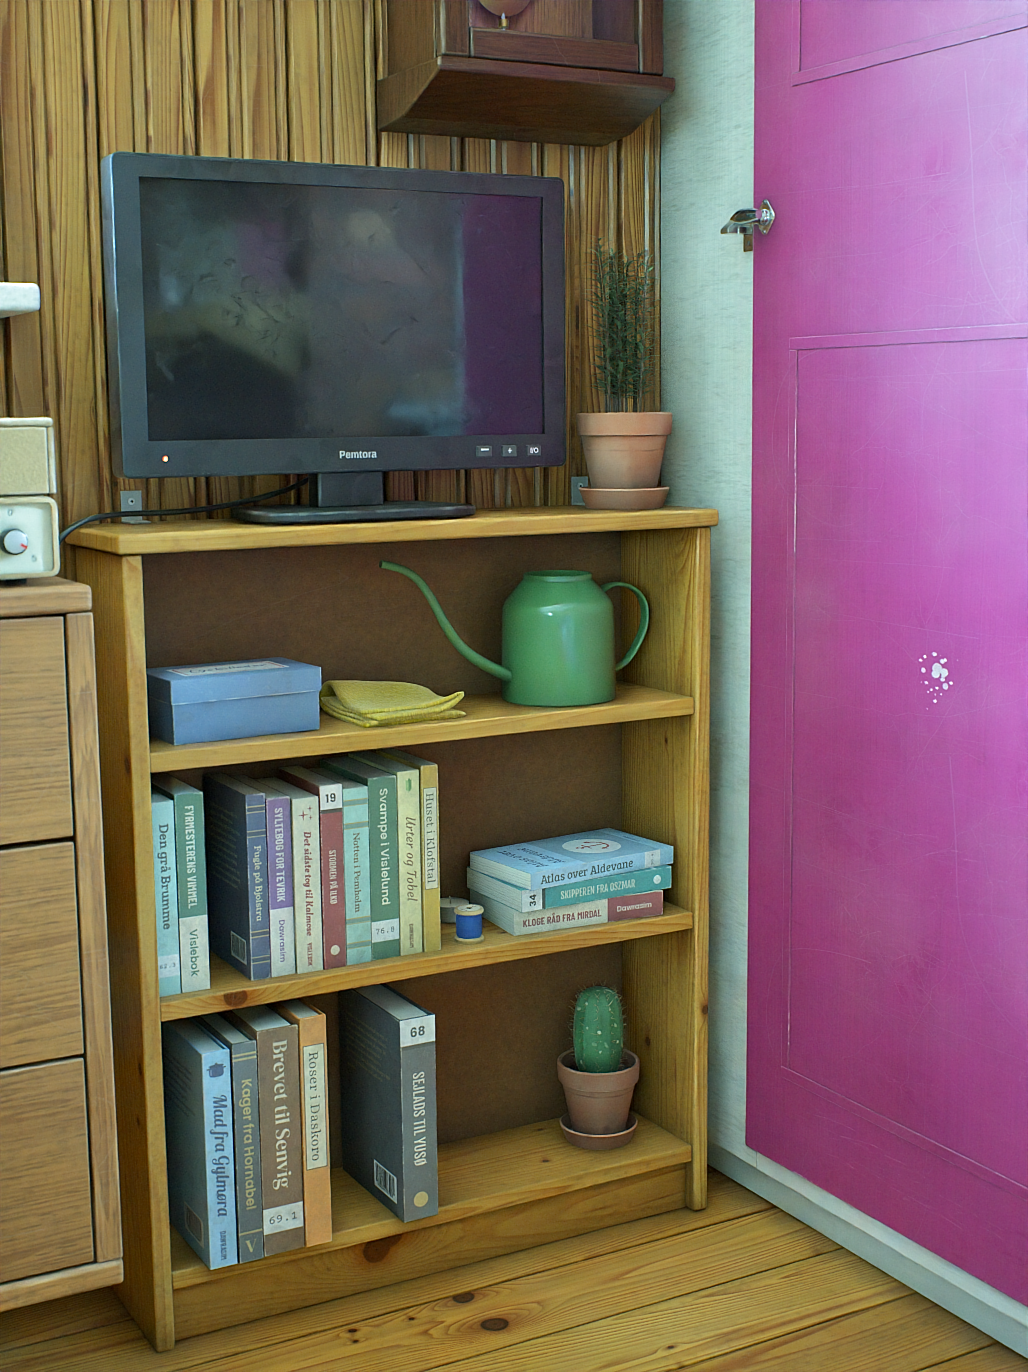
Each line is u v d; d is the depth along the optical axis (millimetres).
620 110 1825
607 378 1846
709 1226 1930
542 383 1810
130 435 1610
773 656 1846
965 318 1567
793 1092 1875
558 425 1822
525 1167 1899
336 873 1722
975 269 1551
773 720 1855
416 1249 1810
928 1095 1690
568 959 2013
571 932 1844
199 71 1712
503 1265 1841
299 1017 1701
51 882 1325
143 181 1591
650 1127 2001
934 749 1645
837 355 1720
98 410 1707
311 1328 1717
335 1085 1890
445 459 1765
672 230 1959
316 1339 1696
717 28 1859
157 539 1570
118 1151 1729
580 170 1927
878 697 1708
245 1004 1675
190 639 1754
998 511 1551
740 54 1829
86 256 1681
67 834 1326
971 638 1592
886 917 1723
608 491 1846
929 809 1658
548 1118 2026
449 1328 1714
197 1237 1701
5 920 1311
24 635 1293
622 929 1871
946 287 1584
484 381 1779
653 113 1959
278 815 1689
